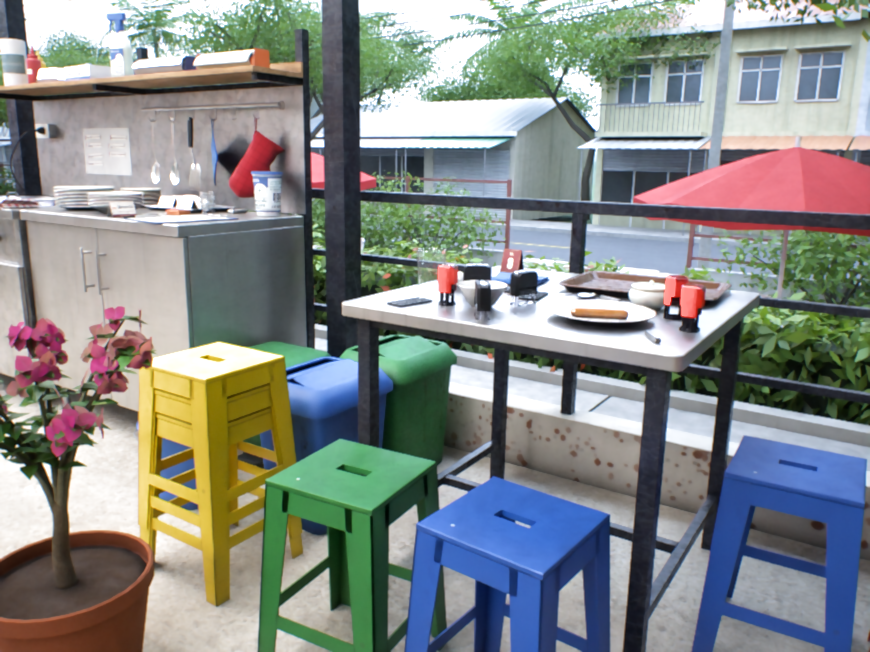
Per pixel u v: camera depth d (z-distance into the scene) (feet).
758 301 6.225
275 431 6.137
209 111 9.986
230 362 5.913
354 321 9.265
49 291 9.560
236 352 6.220
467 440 8.908
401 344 8.125
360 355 5.671
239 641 5.364
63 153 12.148
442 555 4.085
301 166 9.220
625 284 6.560
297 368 7.418
